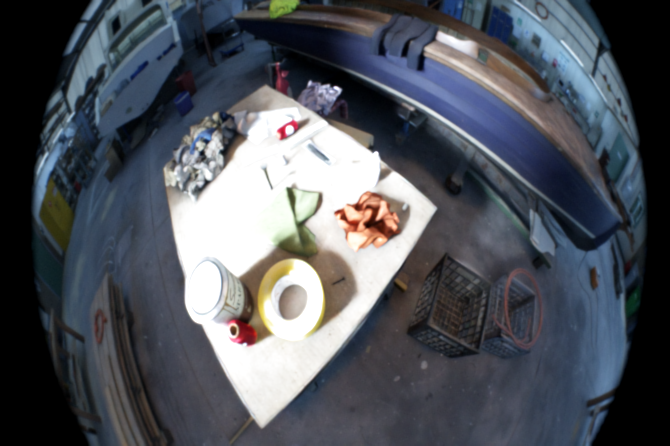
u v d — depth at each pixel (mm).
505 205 1246
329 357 363
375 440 778
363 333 1064
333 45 1165
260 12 1649
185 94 2148
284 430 804
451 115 985
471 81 709
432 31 749
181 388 825
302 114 720
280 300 418
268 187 559
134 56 1387
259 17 1501
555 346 791
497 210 1423
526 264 1176
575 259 1109
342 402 890
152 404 691
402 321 1084
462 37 1713
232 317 327
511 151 793
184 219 517
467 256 1247
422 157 1678
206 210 530
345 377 955
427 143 1771
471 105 802
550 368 720
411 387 907
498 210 1423
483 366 897
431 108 1083
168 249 1292
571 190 567
